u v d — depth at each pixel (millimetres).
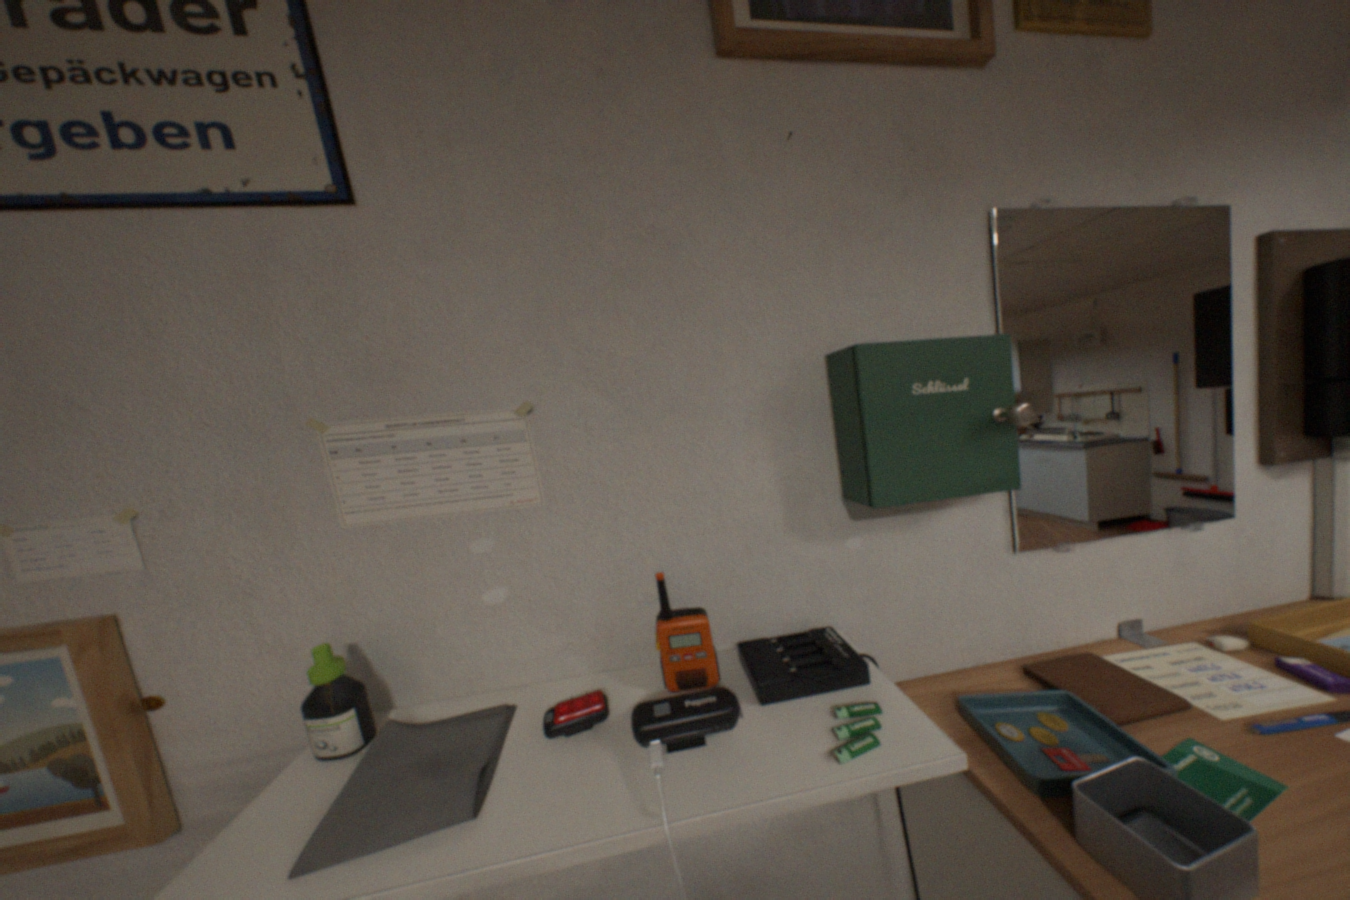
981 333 461
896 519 464
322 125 342
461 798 272
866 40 396
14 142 312
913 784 461
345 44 345
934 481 396
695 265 406
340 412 367
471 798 271
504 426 388
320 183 345
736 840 465
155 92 323
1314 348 507
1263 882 261
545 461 399
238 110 332
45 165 316
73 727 350
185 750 370
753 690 366
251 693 375
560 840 251
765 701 348
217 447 355
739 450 428
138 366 341
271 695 378
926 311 448
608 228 390
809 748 303
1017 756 347
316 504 370
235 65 330
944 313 452
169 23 321
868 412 379
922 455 392
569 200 383
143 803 353
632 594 423
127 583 353
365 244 360
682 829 256
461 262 373
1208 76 480
